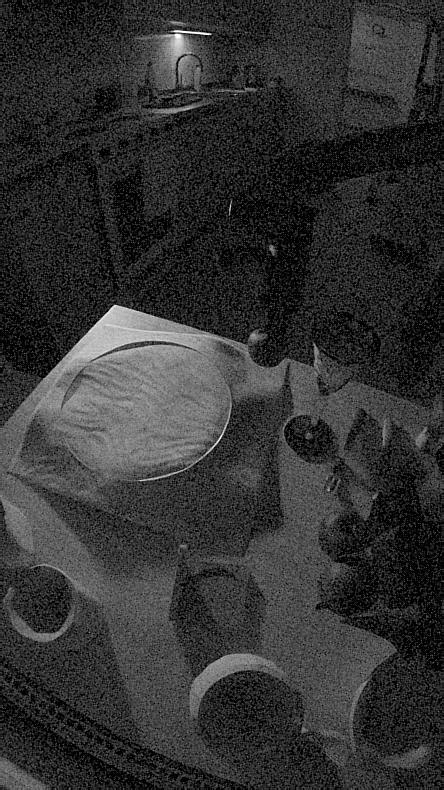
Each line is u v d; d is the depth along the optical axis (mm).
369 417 547
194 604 377
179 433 504
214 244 2302
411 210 2005
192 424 513
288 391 579
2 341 1240
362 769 240
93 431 505
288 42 2352
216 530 438
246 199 461
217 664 241
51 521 439
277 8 2075
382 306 1921
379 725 241
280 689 189
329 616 369
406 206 2010
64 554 412
